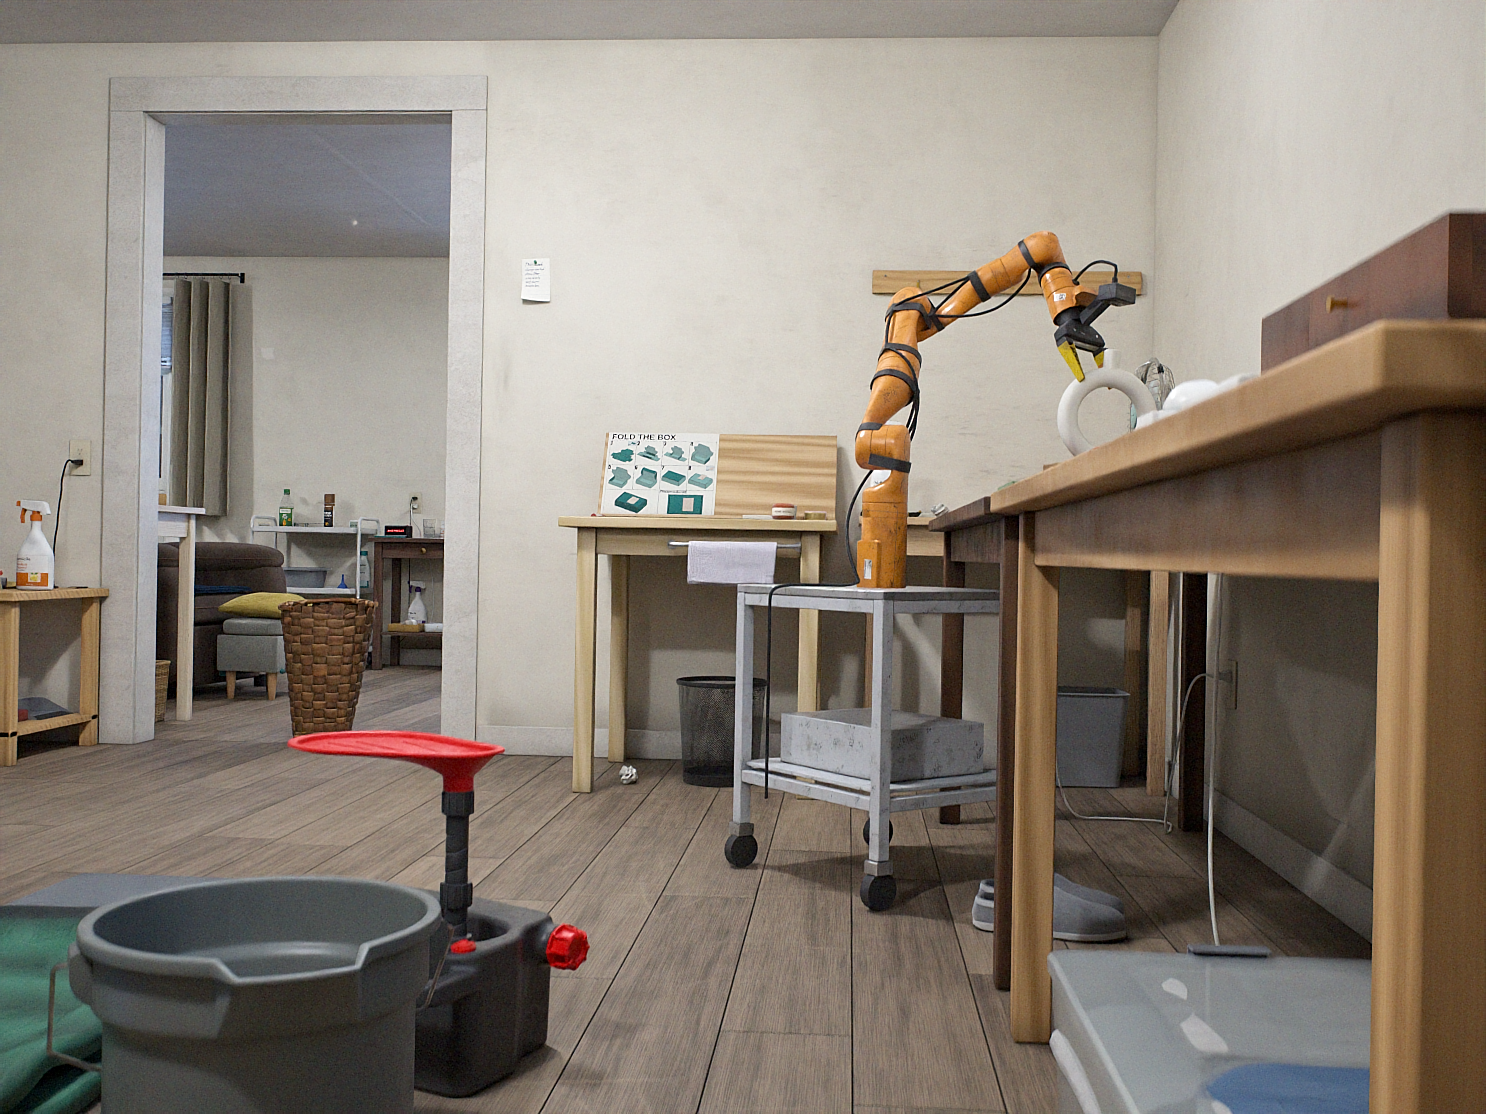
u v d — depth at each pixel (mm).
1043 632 1945
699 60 4566
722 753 4248
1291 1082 1248
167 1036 1222
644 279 4578
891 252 4523
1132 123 4471
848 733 2833
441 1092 1716
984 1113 1699
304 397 8118
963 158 4508
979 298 3178
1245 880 2974
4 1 4355
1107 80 4477
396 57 4634
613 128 4585
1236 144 3523
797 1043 1930
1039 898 1945
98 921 1342
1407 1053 595
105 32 4604
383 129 5615
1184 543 1073
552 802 3744
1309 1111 1184
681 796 3873
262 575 6613
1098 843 3335
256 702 5994
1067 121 4485
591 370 4589
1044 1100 1743
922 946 2423
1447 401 568
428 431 8068
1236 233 3507
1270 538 854
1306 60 2984
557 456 4597
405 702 6102
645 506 4407
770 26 4444
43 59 4717
